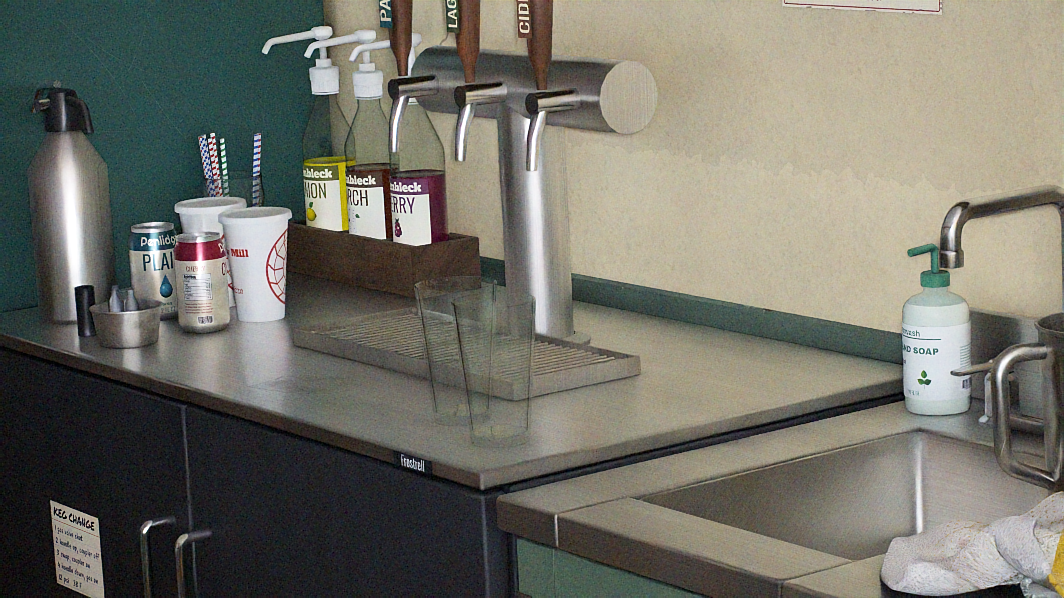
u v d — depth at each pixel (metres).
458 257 3.692
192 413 3.193
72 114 3.586
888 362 3.135
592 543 2.595
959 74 3.012
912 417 2.953
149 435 3.287
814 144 3.218
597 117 3.122
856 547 2.876
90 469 3.428
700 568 2.468
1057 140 2.911
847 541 2.867
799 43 3.213
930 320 2.935
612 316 3.482
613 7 3.483
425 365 3.165
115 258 3.836
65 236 3.584
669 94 3.419
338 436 2.936
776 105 3.262
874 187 3.147
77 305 3.516
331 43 3.728
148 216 3.859
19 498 3.608
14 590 3.664
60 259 3.590
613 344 3.310
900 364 3.146
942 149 3.050
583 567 2.626
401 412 3.006
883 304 3.164
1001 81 2.963
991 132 2.986
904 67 3.079
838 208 3.201
